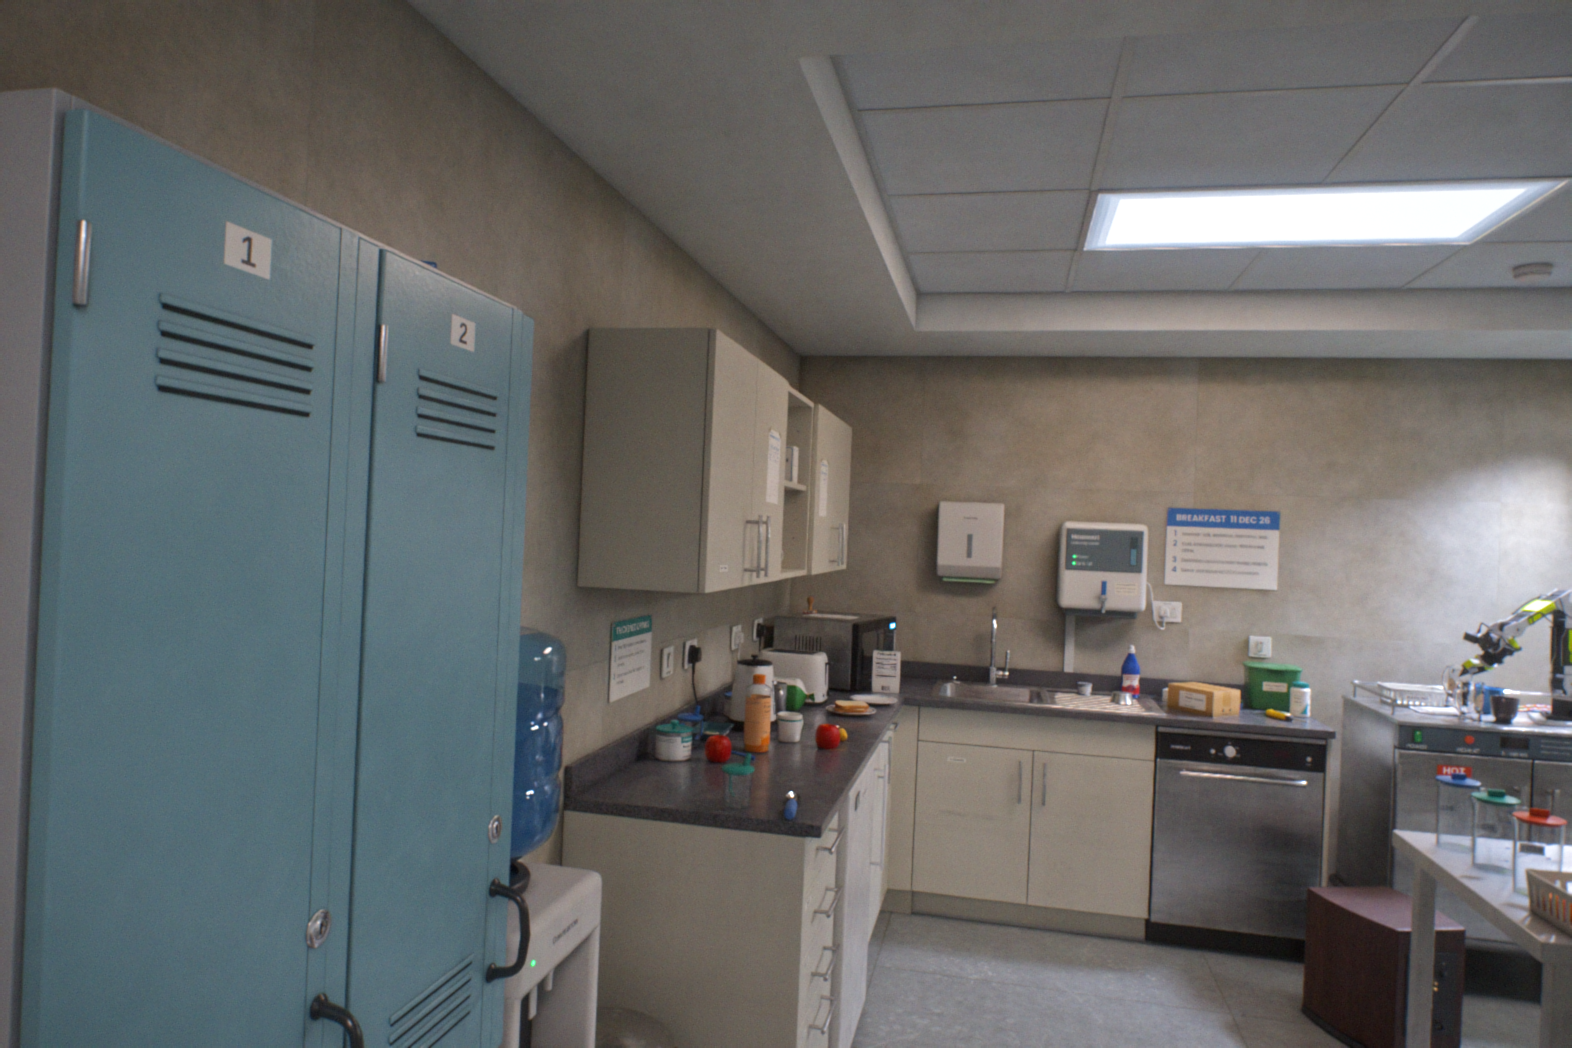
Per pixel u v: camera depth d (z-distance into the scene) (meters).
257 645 0.752
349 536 0.854
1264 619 4.341
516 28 1.727
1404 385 4.235
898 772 4.106
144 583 0.650
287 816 0.791
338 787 0.852
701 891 2.298
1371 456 4.259
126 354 0.630
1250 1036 3.195
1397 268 3.454
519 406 1.141
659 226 2.841
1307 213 2.929
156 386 0.654
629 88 1.948
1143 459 4.467
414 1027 0.979
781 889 2.256
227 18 1.279
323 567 0.823
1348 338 3.907
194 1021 0.705
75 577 0.601
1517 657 4.119
